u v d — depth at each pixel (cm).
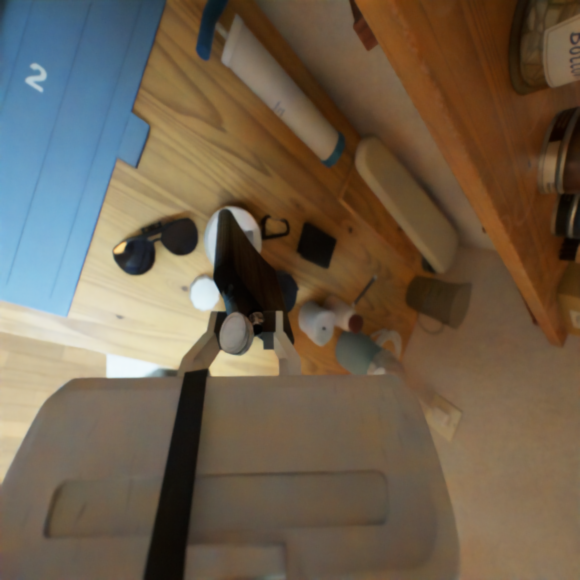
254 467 10.1
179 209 41.5
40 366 105.1
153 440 10.6
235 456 10.3
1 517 8.9
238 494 9.7
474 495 62.0
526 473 55.8
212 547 7.6
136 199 38.2
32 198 32.1
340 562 7.9
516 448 58.1
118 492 9.7
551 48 16.8
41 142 31.5
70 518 9.1
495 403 63.4
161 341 44.7
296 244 54.5
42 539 8.6
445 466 68.5
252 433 10.9
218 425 11.0
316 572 7.6
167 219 40.9
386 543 8.6
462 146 18.8
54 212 33.5
